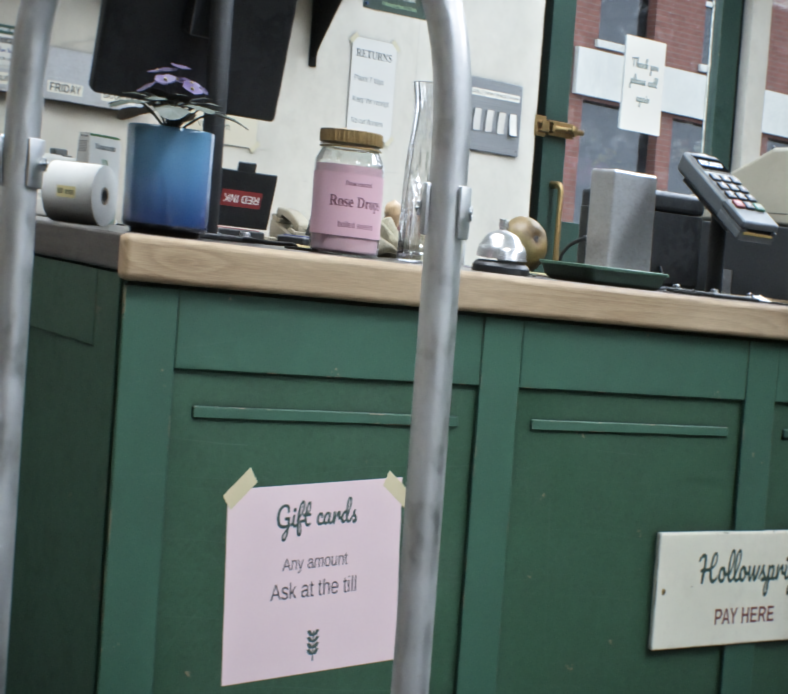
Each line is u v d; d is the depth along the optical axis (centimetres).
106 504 173.9
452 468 201.2
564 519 213.5
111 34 208.2
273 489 185.0
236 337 180.0
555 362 209.5
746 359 231.9
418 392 122.2
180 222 184.6
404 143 511.3
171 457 176.9
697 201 277.1
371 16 499.7
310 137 489.7
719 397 229.1
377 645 195.9
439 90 121.2
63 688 182.7
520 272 212.7
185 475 178.2
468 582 203.4
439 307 121.4
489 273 200.7
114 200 202.1
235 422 181.5
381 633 196.2
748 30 606.1
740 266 281.3
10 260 129.5
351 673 194.2
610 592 219.8
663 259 273.8
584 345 212.4
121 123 451.3
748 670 237.5
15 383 130.3
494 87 530.1
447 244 121.2
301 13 484.2
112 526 172.5
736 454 233.1
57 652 184.7
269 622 186.1
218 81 209.4
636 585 222.8
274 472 185.2
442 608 202.0
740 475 233.0
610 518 218.7
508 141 535.6
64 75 439.3
